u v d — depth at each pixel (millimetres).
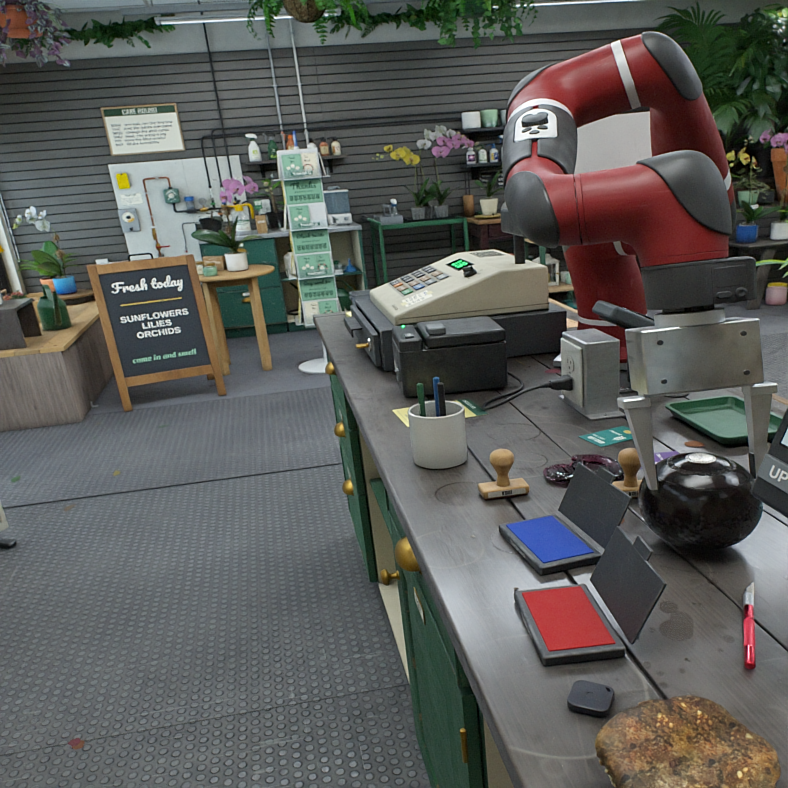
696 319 758
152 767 1683
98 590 2430
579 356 1252
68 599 2391
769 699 615
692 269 742
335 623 2156
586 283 1517
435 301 1626
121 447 3700
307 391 4378
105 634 2191
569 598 752
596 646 679
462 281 1666
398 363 1460
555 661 673
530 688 650
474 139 6055
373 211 6209
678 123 1076
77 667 2051
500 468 992
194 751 1720
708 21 6135
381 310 1800
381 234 5813
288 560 2522
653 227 747
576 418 1282
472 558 865
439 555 877
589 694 626
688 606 745
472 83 5988
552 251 6592
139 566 2560
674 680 645
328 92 5827
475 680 670
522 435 1224
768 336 4779
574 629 703
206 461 3434
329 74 5789
